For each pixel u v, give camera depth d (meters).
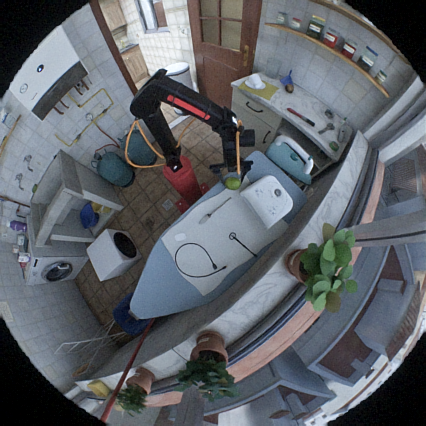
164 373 0.308
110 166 1.132
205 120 0.340
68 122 0.670
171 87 0.239
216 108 0.324
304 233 0.430
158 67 1.785
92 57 0.414
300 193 0.579
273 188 0.507
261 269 0.586
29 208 0.675
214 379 0.161
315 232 0.428
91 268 1.320
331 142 0.604
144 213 1.468
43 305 0.559
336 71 0.450
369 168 0.480
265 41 0.599
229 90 1.153
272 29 0.467
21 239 0.528
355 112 0.560
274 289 0.392
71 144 0.812
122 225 1.442
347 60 0.269
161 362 0.325
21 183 0.489
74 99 0.576
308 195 0.835
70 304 0.949
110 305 1.213
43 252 0.683
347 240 0.214
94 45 0.335
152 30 0.971
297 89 0.748
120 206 1.428
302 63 0.586
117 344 1.068
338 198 0.454
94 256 0.999
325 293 0.183
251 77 0.674
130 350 0.730
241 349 0.310
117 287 1.272
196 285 0.504
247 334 0.351
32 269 0.535
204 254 0.533
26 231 0.585
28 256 0.496
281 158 0.581
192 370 0.211
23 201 0.572
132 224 1.442
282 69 0.743
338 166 0.680
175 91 0.247
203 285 0.503
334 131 0.648
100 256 1.000
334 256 0.192
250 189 0.512
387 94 0.213
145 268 0.524
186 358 0.334
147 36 1.106
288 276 0.399
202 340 0.313
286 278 0.398
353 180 0.471
